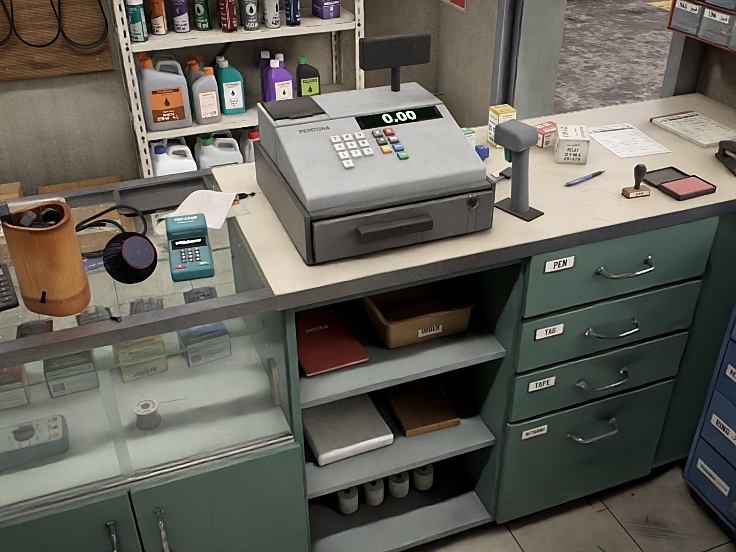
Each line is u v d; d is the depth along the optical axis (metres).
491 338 1.818
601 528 2.136
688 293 1.855
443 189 1.541
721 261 1.867
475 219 1.576
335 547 1.980
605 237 1.652
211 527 1.667
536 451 1.953
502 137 1.616
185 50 3.509
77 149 3.558
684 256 1.781
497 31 3.215
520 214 1.676
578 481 2.090
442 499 2.112
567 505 2.205
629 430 2.056
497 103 3.406
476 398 1.993
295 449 1.640
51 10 3.200
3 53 3.216
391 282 1.501
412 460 1.869
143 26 3.094
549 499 2.084
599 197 1.752
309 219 1.450
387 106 1.675
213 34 3.208
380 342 1.808
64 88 3.403
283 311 1.478
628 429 2.052
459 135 1.624
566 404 1.901
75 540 1.545
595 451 2.048
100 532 1.558
